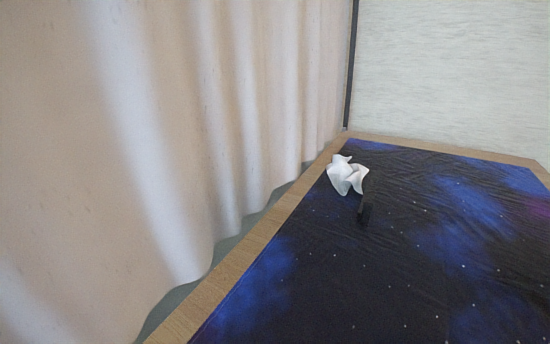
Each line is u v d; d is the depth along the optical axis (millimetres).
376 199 550
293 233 461
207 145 362
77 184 210
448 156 747
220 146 372
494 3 681
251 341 282
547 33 632
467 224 447
